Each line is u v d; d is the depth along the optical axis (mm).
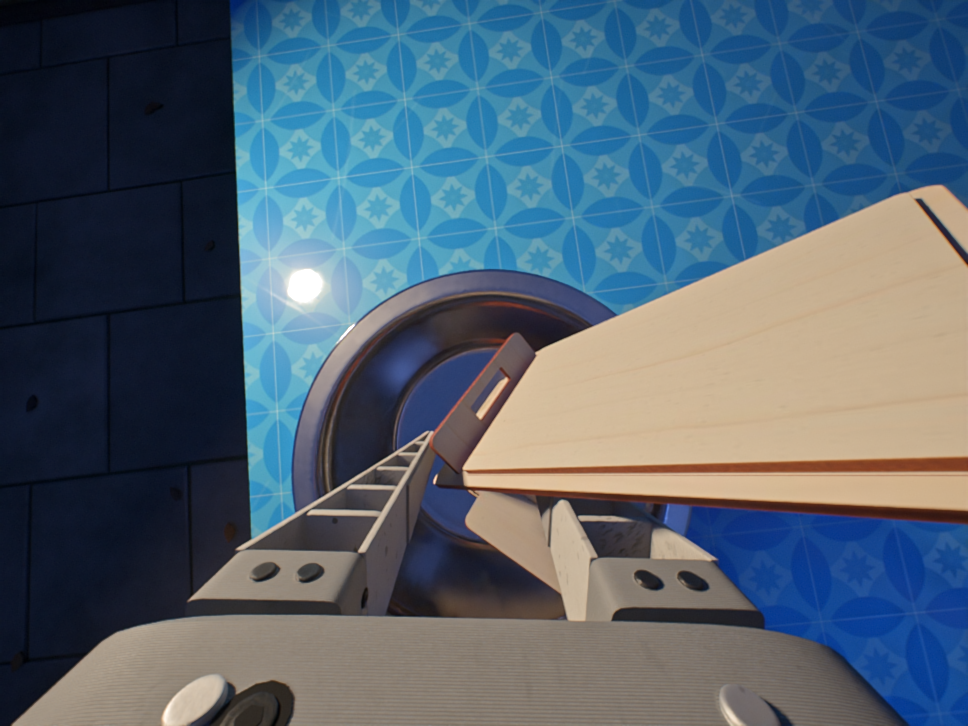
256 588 59
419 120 364
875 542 301
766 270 98
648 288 334
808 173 338
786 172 339
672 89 354
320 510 86
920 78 343
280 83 376
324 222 357
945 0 350
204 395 1191
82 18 1378
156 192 1282
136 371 1211
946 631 291
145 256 1256
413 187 356
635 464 76
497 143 357
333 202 359
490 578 273
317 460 232
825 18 355
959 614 292
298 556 67
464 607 244
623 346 123
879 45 349
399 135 363
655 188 344
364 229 354
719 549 306
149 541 1146
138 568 1139
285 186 363
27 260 1276
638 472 77
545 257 342
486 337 315
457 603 246
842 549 301
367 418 281
